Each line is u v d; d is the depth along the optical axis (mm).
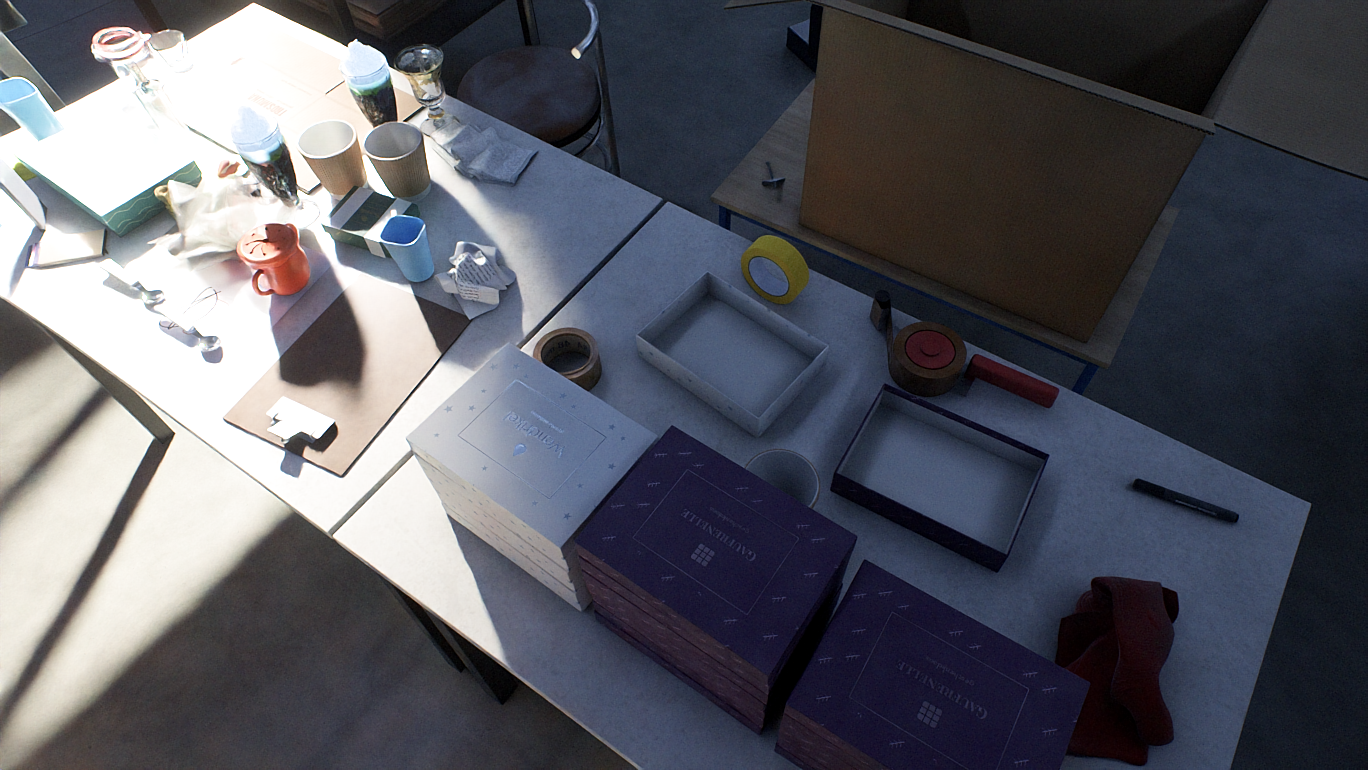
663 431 1288
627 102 2972
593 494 1003
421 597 1147
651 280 1462
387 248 1398
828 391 1325
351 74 1494
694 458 990
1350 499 2071
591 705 1064
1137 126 1497
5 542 2066
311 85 1766
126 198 1514
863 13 1444
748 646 865
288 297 1451
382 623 1934
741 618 881
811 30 2865
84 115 1729
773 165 2260
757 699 934
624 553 924
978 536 1181
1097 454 1255
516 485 1012
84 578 2009
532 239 1521
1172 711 1050
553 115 2091
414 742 1789
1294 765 1744
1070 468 1242
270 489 1244
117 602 1974
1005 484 1226
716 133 2873
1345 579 1959
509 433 1053
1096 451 1257
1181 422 2200
